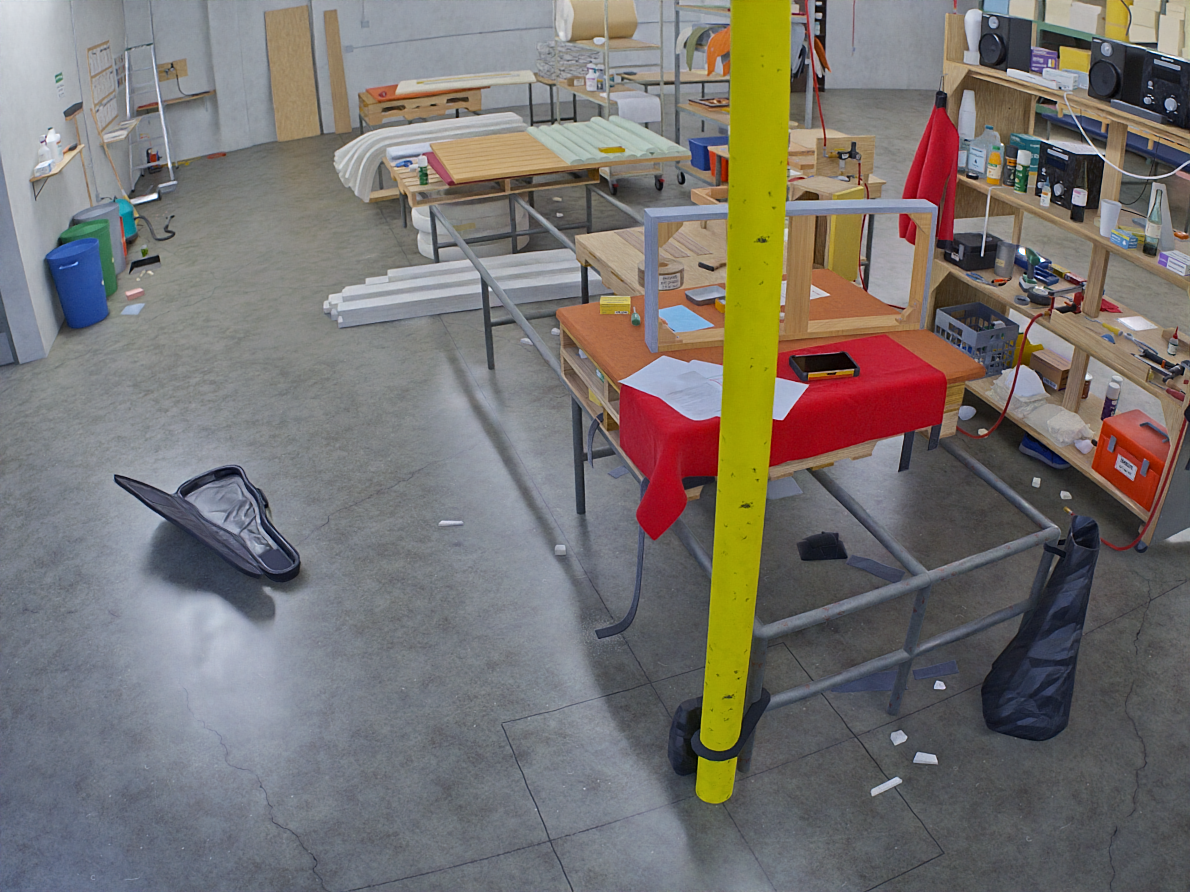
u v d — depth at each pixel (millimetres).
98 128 8005
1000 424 4533
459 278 6020
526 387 4980
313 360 5384
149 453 4496
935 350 3238
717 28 7403
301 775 2727
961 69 3875
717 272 4354
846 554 3646
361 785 2703
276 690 3056
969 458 3137
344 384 5088
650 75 9950
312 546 3789
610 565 3651
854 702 2959
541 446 4446
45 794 2552
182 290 6652
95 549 3766
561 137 6746
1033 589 2889
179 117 11114
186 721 2904
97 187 8078
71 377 5387
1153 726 2700
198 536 3529
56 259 5786
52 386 5288
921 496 3993
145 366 5454
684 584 3537
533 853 2490
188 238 7909
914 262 3347
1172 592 3299
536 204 8068
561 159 6256
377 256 7003
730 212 1744
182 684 3061
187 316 6158
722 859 2451
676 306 3604
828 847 2459
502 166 6138
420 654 3227
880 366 3123
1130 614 3213
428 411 4781
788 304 3246
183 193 9574
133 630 3304
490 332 5060
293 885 2359
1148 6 9782
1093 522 2779
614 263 4486
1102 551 3573
